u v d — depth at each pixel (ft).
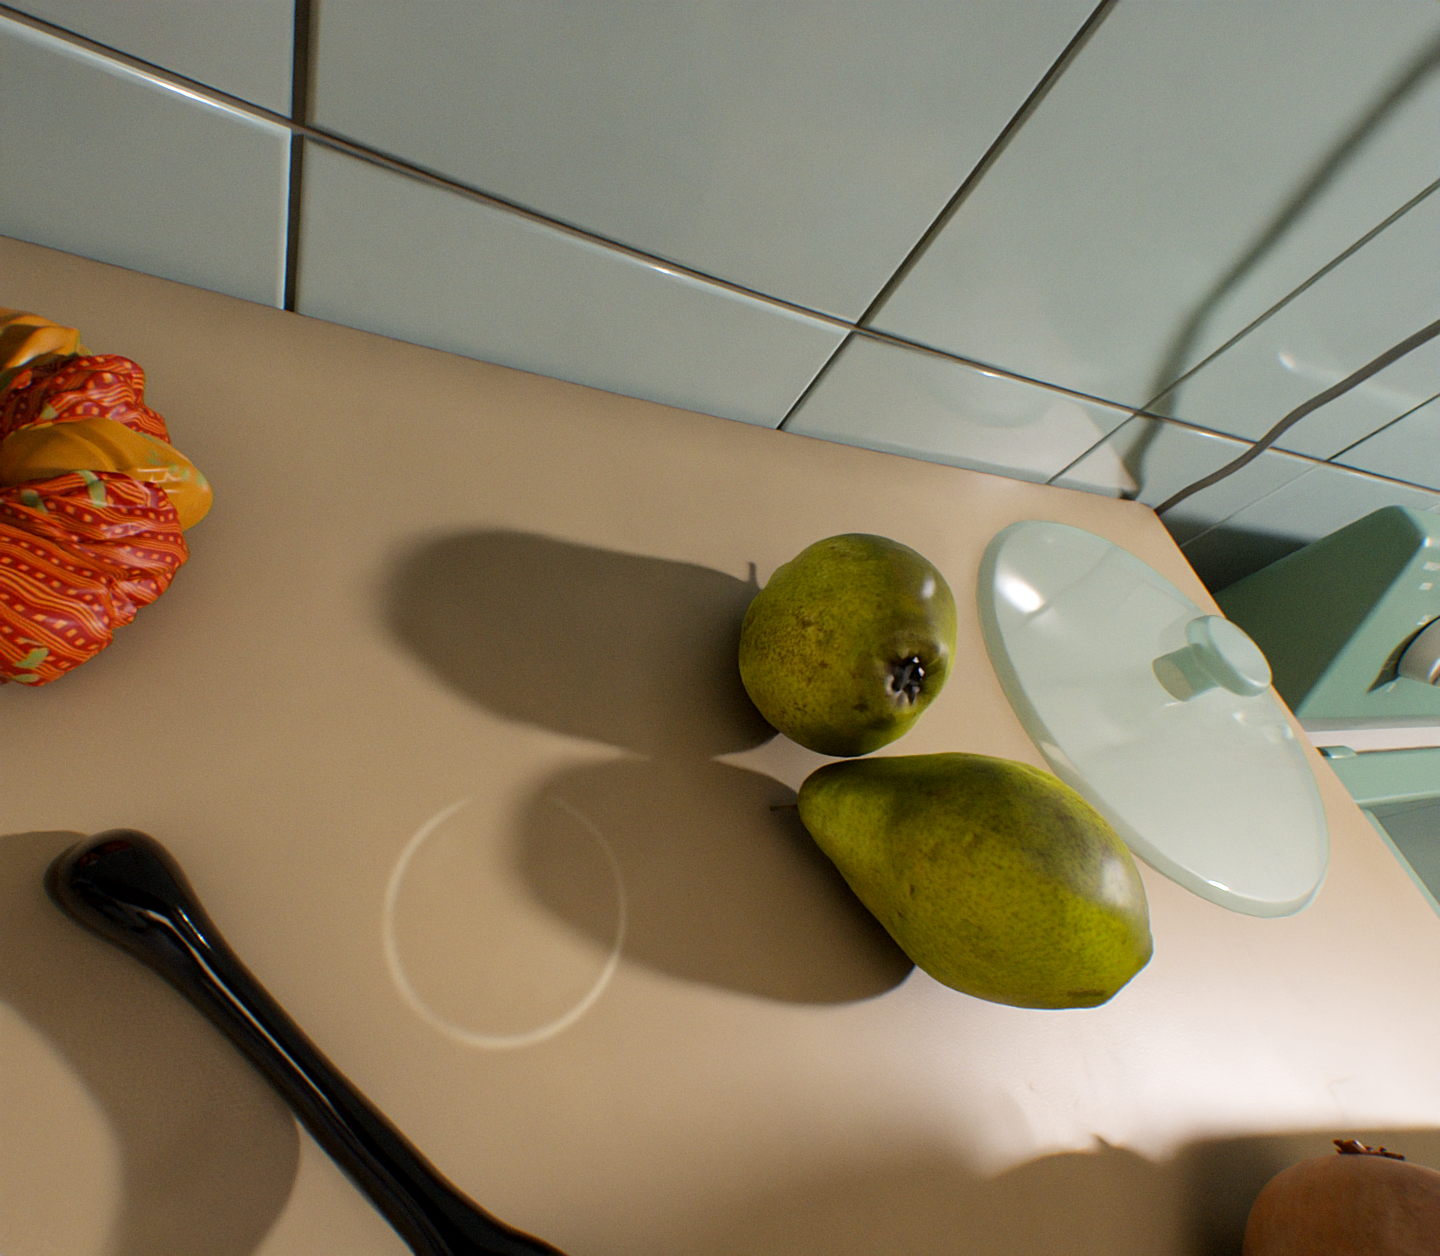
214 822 0.547
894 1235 0.628
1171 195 0.977
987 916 0.609
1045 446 1.391
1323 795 1.334
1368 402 1.533
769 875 0.737
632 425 0.987
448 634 0.705
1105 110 0.856
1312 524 2.003
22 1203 0.429
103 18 0.610
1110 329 1.160
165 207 0.723
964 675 1.052
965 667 1.062
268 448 0.718
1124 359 1.230
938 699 0.998
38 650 0.498
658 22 0.681
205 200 0.724
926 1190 0.658
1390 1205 0.658
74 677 0.555
